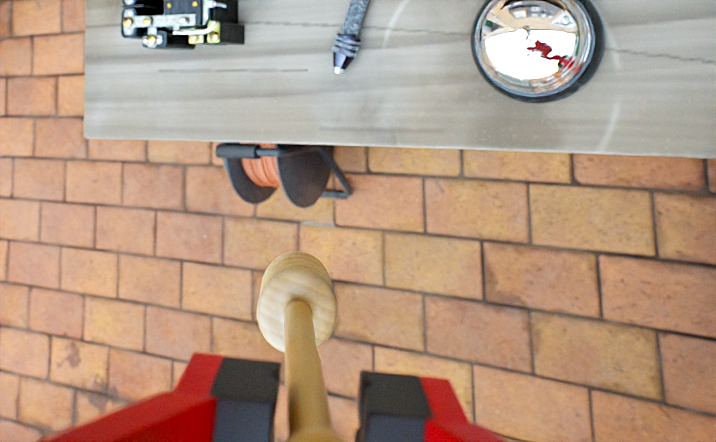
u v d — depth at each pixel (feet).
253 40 1.732
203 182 5.159
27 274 5.970
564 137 1.363
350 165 4.587
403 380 0.329
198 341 5.080
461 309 4.178
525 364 3.987
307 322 0.458
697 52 1.266
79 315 5.652
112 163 5.604
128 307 5.419
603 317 3.816
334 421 4.524
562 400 3.886
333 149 4.474
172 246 5.255
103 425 0.254
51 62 6.018
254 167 4.034
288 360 0.391
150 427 0.256
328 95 1.620
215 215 5.093
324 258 4.635
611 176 3.831
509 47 1.285
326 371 4.577
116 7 1.963
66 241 5.783
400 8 1.547
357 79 1.586
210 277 5.068
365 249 4.498
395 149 4.445
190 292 5.145
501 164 4.118
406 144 1.520
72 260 5.735
